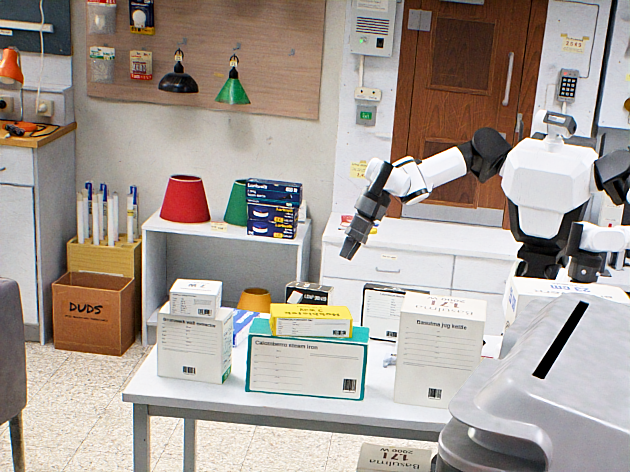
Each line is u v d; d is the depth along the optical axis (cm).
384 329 307.7
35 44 480.7
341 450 420.1
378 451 310.5
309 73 490.2
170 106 497.0
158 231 501.7
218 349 263.8
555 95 480.2
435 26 467.4
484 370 189.3
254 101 494.9
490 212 500.9
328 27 483.8
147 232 480.0
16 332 338.4
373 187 306.8
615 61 476.4
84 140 502.8
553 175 331.8
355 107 481.6
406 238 469.8
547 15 466.6
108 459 392.3
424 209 500.1
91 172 508.8
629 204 489.0
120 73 489.3
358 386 265.5
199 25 481.4
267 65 488.6
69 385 449.2
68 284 490.7
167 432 418.2
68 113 488.6
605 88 481.0
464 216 501.5
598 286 272.8
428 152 489.5
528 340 192.5
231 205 489.4
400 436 264.9
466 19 466.4
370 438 433.1
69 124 490.4
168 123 500.0
